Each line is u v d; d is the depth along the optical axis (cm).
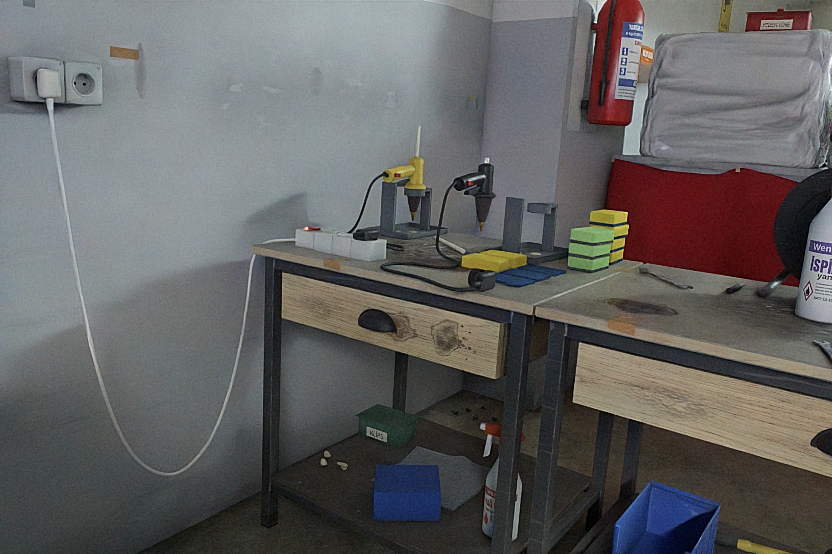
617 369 116.0
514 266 151.1
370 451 188.8
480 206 177.8
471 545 148.8
